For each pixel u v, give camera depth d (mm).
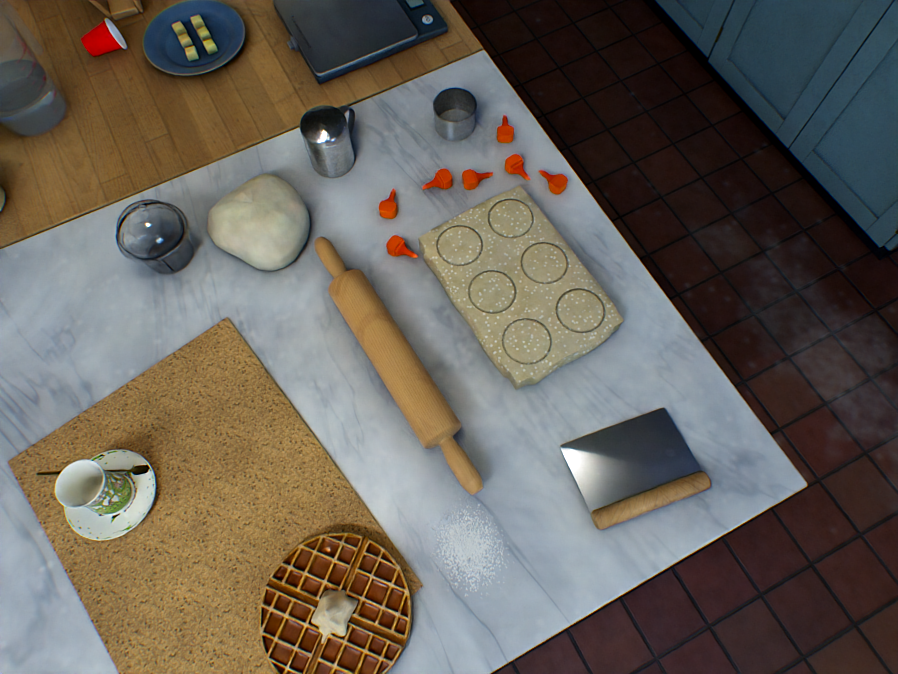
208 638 761
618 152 2120
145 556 798
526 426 852
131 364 899
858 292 1907
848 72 1681
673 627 1576
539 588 776
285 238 919
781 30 1815
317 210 990
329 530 805
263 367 890
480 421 856
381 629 751
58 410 876
